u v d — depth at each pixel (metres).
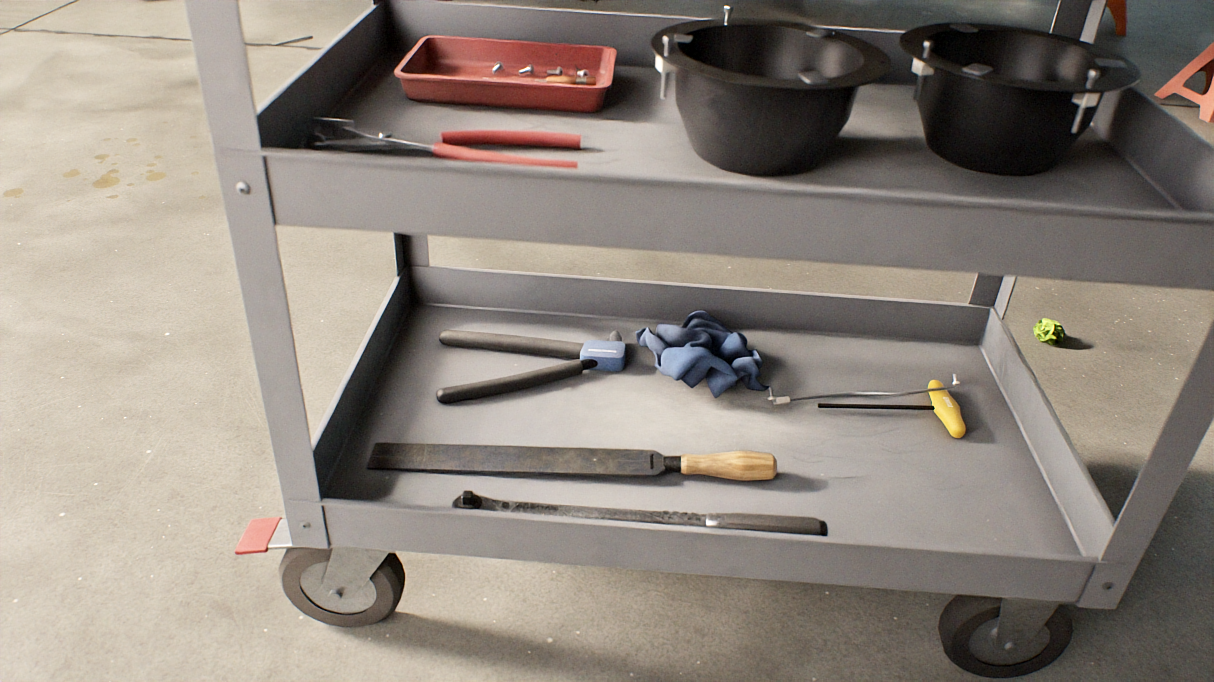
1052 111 0.758
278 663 0.934
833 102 0.741
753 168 0.776
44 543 1.052
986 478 0.979
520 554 0.850
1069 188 0.799
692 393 1.081
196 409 1.266
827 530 0.876
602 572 1.057
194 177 1.891
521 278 1.187
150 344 1.390
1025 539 0.906
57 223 1.697
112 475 1.150
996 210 0.638
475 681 0.928
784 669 0.958
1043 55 0.866
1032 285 1.678
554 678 0.936
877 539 0.896
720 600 1.031
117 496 1.120
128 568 1.027
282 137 0.751
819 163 0.818
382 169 0.648
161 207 1.771
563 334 1.173
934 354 1.175
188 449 1.197
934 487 0.964
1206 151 0.743
